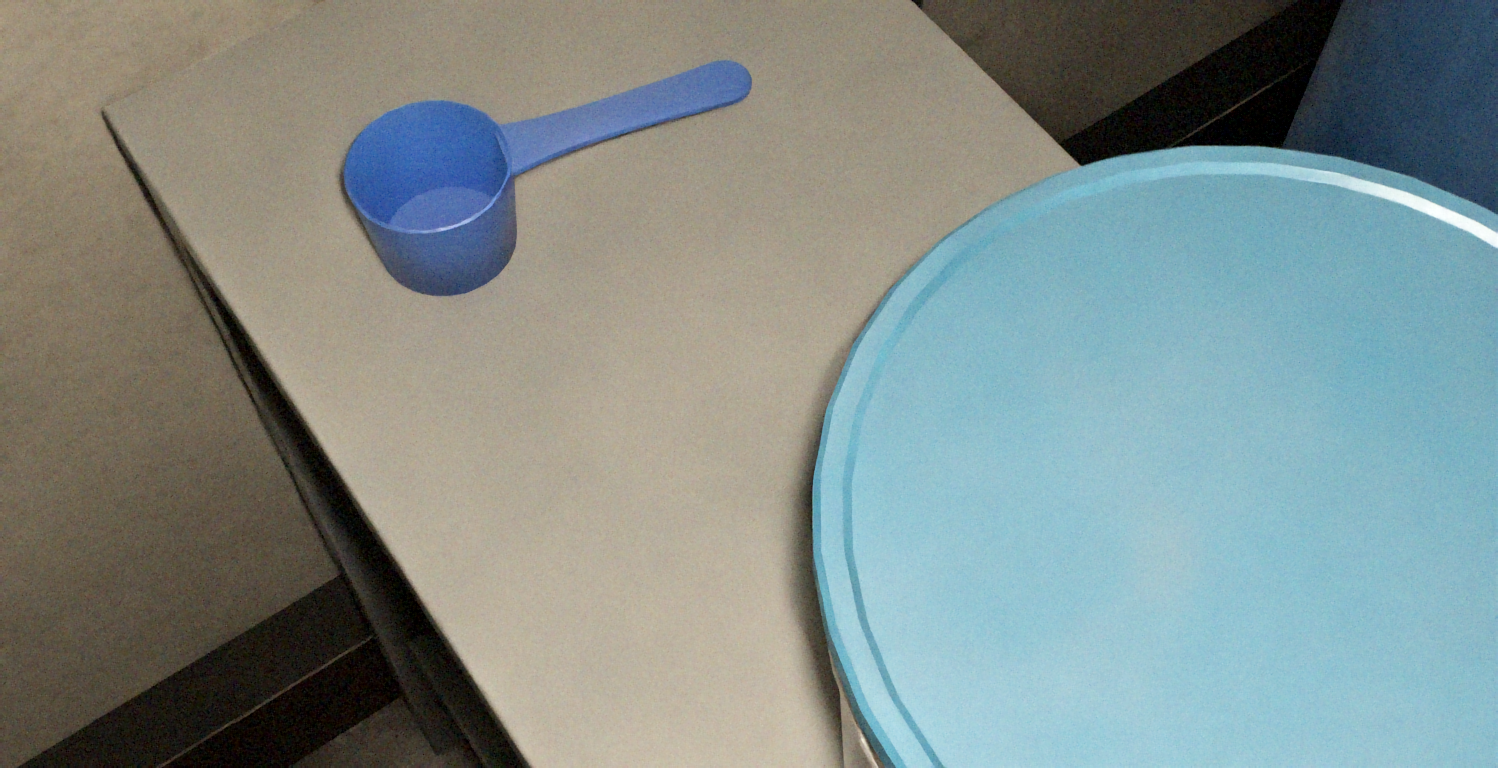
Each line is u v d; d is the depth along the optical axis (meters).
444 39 0.594
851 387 0.355
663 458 0.507
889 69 0.586
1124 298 0.369
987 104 0.577
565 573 0.488
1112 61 1.077
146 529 0.818
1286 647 0.327
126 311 0.699
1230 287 0.370
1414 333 0.364
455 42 0.594
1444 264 0.373
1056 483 0.345
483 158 0.542
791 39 0.593
